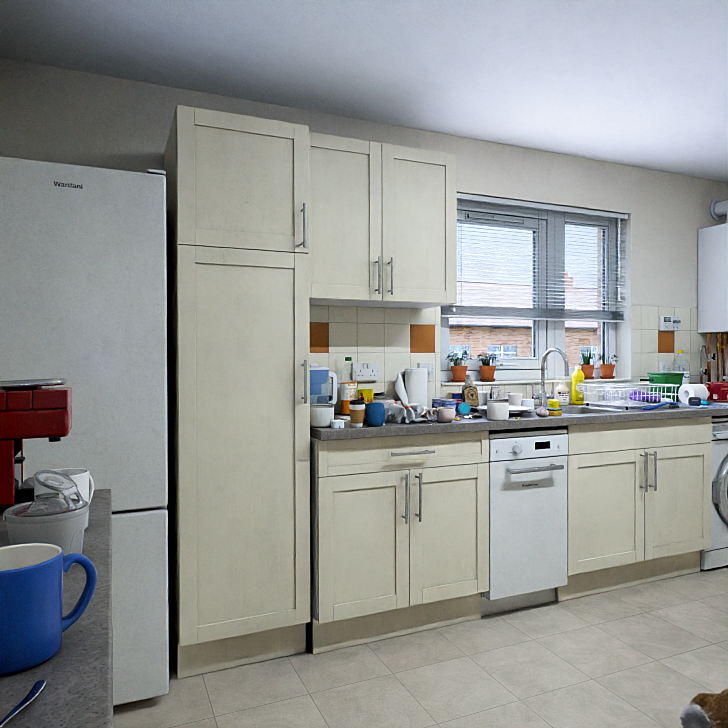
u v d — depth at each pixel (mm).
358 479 2352
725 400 3636
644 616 2689
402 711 1974
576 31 2174
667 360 3856
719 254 3812
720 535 3270
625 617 2679
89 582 603
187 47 2279
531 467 2632
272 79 2544
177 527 2152
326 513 2299
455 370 3246
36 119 2404
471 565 2578
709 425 3169
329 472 2303
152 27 2140
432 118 2966
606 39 2230
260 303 2228
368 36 2204
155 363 1979
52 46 2269
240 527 2203
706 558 3228
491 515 2606
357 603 2354
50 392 1097
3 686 510
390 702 2026
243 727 1891
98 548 877
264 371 2235
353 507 2353
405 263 2730
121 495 1940
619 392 3280
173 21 2102
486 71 2478
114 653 1935
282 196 2259
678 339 3896
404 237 2727
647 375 3636
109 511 1089
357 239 2633
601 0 1985
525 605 2789
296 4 2003
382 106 2822
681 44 2267
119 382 1935
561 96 2718
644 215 3765
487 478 2599
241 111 2736
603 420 2821
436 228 2795
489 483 2606
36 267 1837
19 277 1819
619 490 2923
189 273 2116
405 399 2952
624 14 2067
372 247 2654
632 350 3731
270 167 2239
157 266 1980
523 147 3381
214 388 2162
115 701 1937
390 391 3053
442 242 2809
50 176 1851
